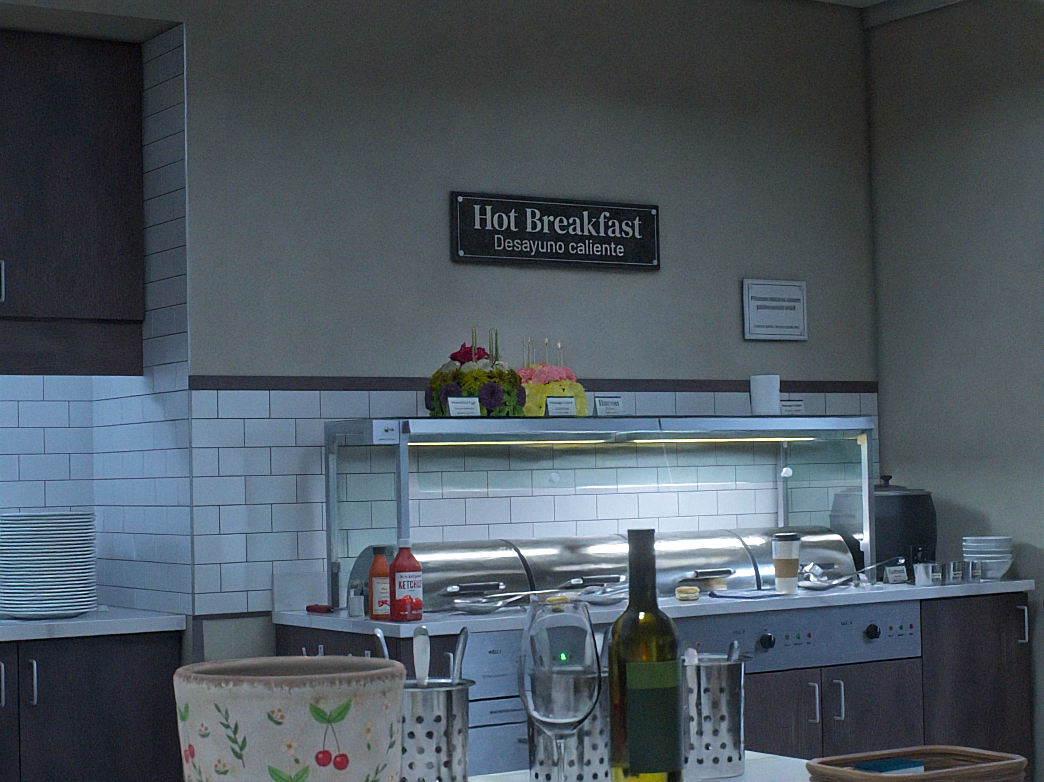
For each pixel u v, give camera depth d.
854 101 6.613
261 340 5.381
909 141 6.487
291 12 5.476
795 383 6.408
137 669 5.216
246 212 5.374
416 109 5.682
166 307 5.386
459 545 5.333
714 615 5.325
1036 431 6.027
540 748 2.188
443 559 5.239
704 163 6.249
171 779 5.254
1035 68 6.032
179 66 5.319
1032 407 6.041
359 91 5.583
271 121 5.428
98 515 5.799
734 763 2.289
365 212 5.576
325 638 5.117
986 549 5.970
